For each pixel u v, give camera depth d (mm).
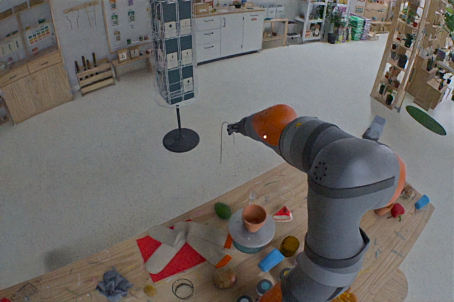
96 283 914
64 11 2769
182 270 997
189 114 3126
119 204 2125
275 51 4804
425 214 1165
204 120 3039
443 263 1562
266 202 1277
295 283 470
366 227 1143
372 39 6323
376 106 3461
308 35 5246
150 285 910
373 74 4381
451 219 1905
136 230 1946
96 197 2164
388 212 1202
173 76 2099
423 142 2859
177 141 2708
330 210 386
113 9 3196
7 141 2714
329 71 4256
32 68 2714
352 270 410
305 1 4690
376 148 386
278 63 4354
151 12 1839
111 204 2119
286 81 3843
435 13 3320
